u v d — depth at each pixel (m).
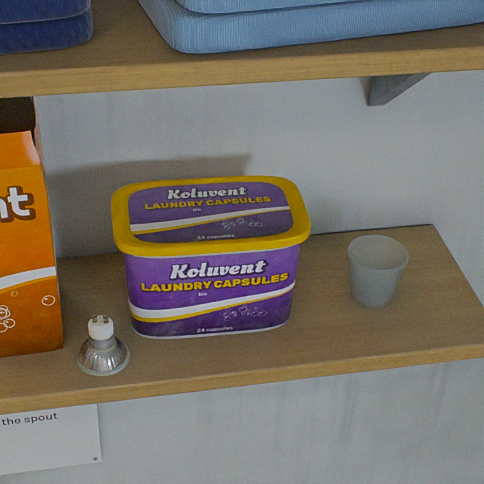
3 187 0.740
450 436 1.306
